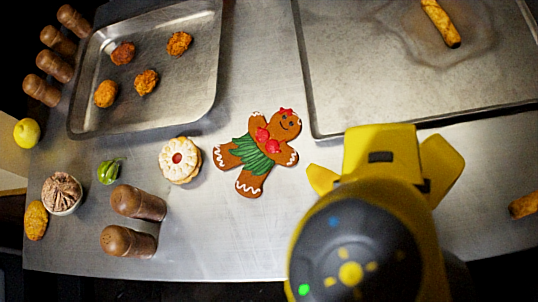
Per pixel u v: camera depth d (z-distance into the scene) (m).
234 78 0.612
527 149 0.445
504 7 0.508
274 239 0.517
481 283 1.224
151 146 0.621
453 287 0.192
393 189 0.196
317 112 0.549
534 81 0.462
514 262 1.203
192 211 0.564
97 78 0.712
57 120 0.720
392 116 0.515
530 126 0.452
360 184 0.201
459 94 0.495
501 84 0.478
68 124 0.648
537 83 0.460
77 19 0.720
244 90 0.600
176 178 0.558
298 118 0.550
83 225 0.619
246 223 0.535
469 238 0.440
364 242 0.170
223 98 0.607
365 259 0.169
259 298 1.459
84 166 0.656
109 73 0.705
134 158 0.624
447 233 0.452
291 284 0.185
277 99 0.578
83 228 0.617
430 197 0.342
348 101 0.540
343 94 0.546
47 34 0.684
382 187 0.194
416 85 0.517
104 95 0.642
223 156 0.566
